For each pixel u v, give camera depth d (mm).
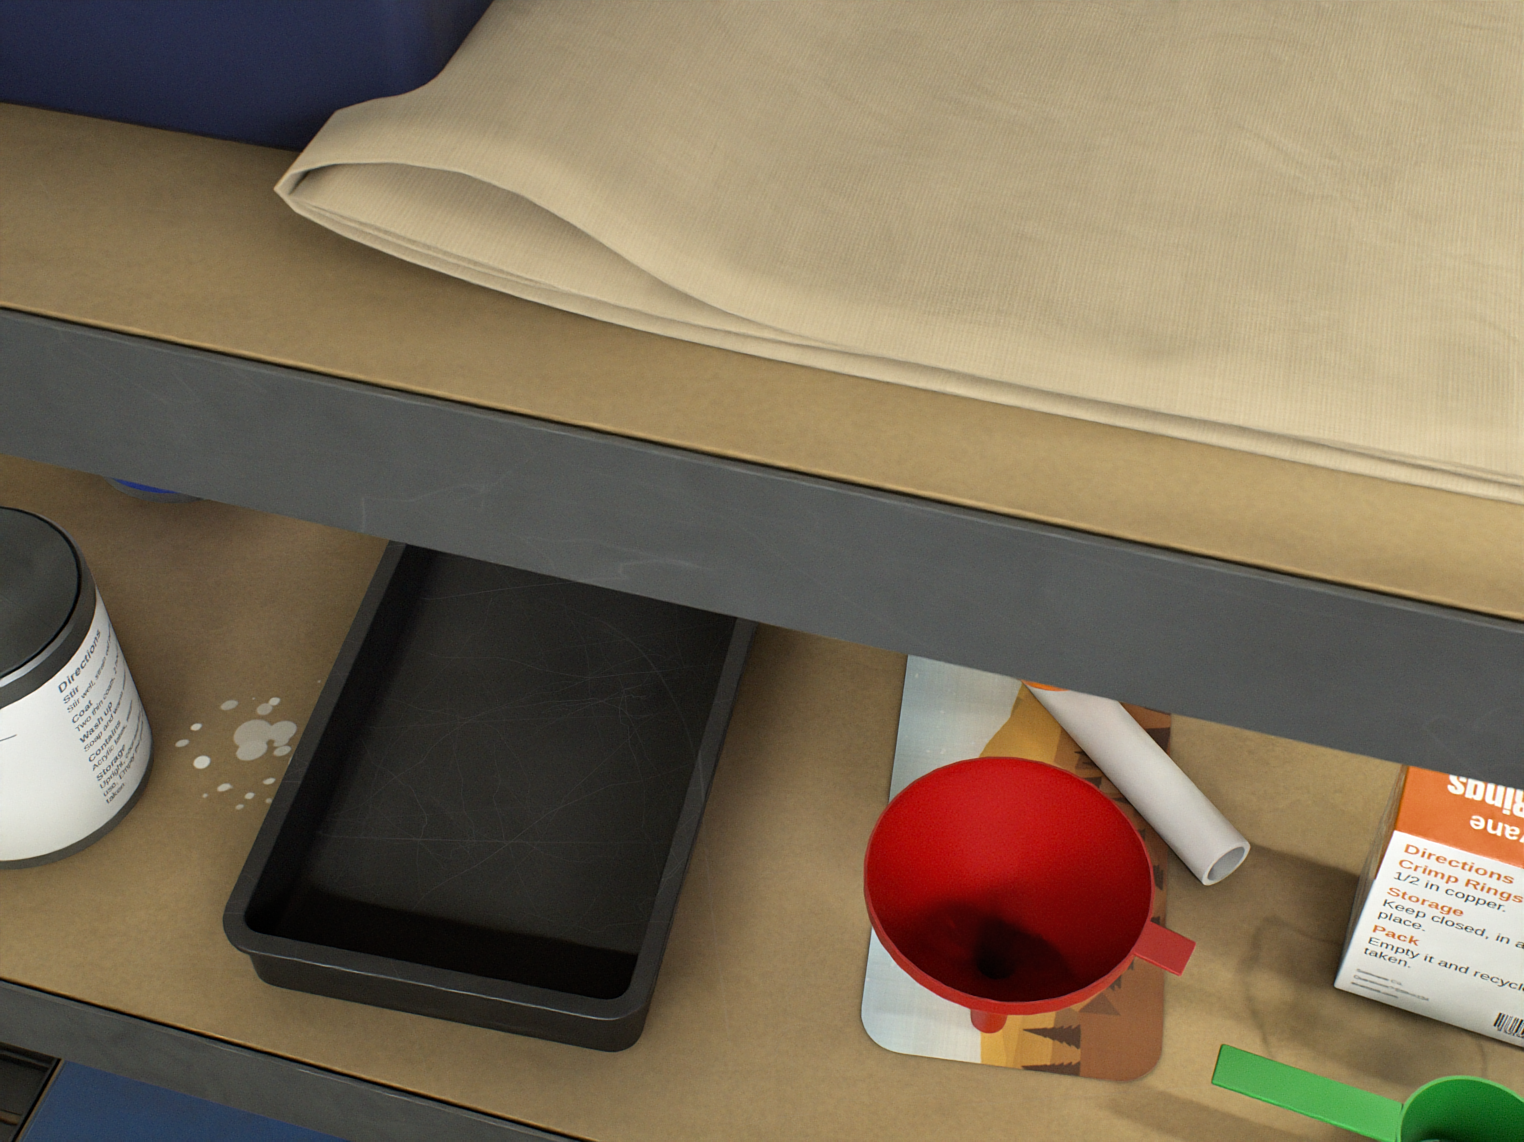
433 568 1045
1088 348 535
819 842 942
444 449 545
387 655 1001
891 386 537
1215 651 516
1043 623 527
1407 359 532
